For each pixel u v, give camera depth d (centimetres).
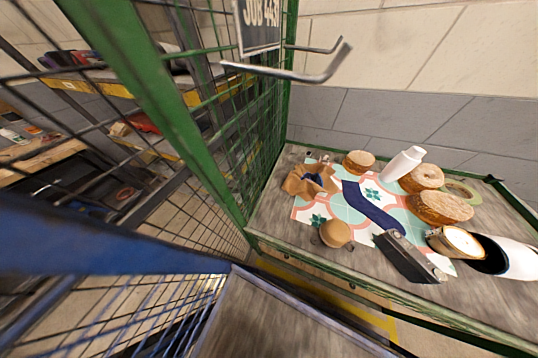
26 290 89.4
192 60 29.7
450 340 78.4
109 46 7.8
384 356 23.2
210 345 26.0
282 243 36.5
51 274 6.7
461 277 31.3
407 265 30.0
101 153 15.1
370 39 41.0
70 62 11.8
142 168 148.5
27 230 5.7
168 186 23.1
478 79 38.7
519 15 29.9
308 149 68.5
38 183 81.0
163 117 11.3
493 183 48.5
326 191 43.5
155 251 12.0
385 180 50.8
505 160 49.9
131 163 146.1
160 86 10.4
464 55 36.6
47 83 69.8
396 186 50.1
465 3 31.3
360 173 53.5
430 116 48.9
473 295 29.1
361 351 24.7
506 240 28.5
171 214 144.6
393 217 41.7
